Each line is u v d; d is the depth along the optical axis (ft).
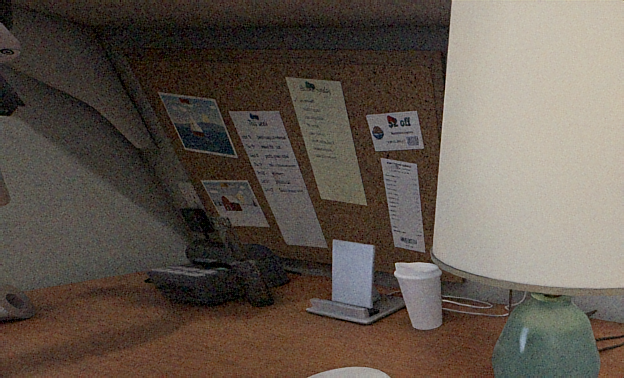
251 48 1.752
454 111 0.526
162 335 1.531
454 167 0.551
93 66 1.923
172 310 1.780
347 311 1.795
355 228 2.161
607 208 0.504
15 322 1.537
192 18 1.633
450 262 0.615
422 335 1.734
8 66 1.765
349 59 1.622
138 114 2.131
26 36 1.699
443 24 1.471
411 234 2.079
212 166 2.165
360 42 1.614
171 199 2.488
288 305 1.961
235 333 1.601
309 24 1.589
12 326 1.503
